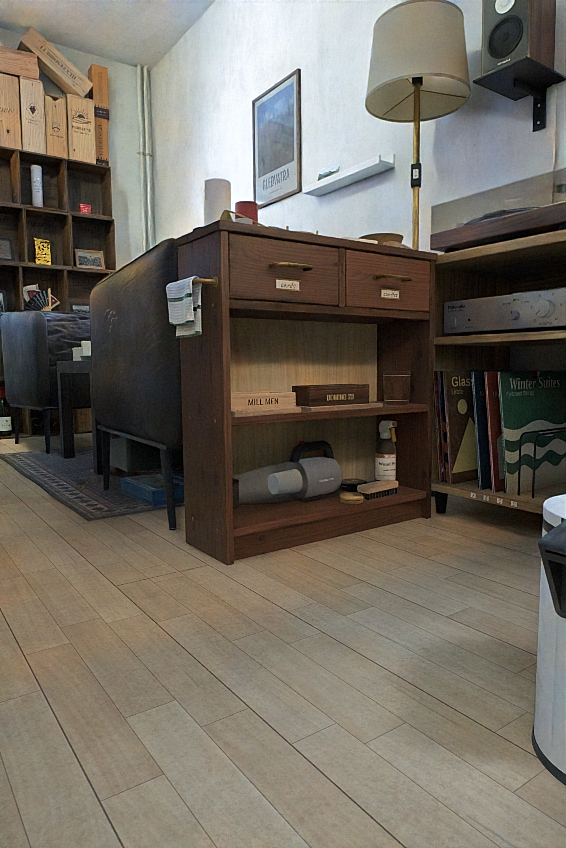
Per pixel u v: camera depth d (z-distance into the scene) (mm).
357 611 1003
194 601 1052
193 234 1252
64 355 3078
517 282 1815
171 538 1440
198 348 1279
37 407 2851
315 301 1319
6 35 3488
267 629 938
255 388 1479
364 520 1489
